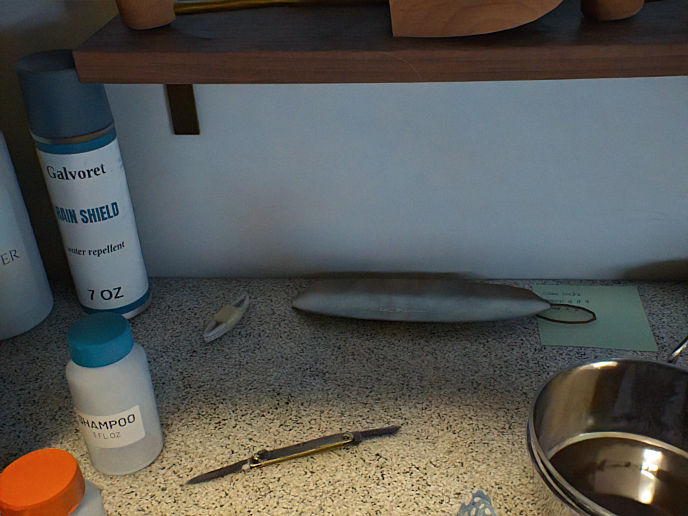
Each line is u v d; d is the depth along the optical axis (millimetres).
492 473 428
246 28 443
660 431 440
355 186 561
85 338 396
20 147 558
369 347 527
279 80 411
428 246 585
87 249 526
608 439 447
